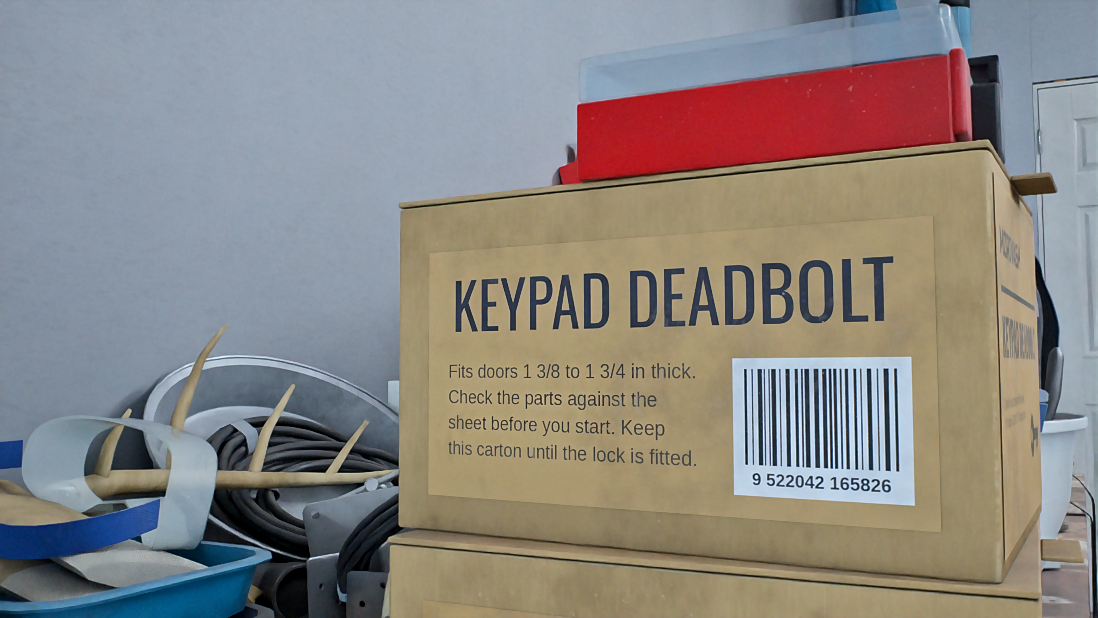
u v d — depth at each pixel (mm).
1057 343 1577
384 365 1344
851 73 332
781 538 334
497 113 1630
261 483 894
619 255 370
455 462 402
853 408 324
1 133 871
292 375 1128
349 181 1292
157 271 1017
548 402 382
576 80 1893
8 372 870
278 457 993
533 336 387
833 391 328
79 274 936
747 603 329
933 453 311
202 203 1073
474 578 375
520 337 390
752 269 344
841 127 333
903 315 318
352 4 1309
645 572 345
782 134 342
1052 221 3826
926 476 312
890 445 318
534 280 388
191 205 1059
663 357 359
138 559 613
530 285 389
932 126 319
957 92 317
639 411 363
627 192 371
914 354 316
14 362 875
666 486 356
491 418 395
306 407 1140
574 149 1876
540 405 384
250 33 1143
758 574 328
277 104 1179
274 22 1179
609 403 369
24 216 888
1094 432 3723
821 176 334
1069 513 1359
